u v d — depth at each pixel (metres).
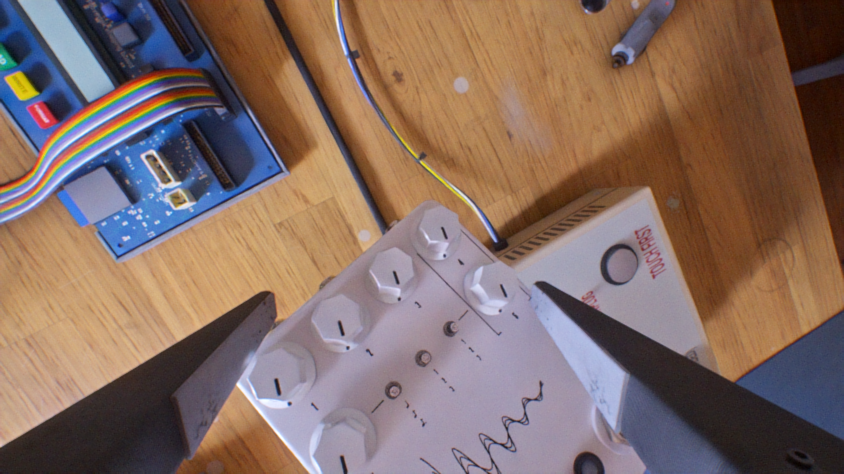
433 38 0.278
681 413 0.064
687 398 0.067
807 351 0.387
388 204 0.284
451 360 0.122
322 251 0.278
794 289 0.377
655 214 0.257
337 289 0.125
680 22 0.319
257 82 0.257
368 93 0.266
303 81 0.263
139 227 0.239
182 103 0.206
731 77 0.335
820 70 1.117
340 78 0.268
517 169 0.303
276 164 0.252
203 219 0.254
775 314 0.375
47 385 0.250
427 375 0.119
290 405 0.109
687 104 0.329
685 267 0.347
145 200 0.238
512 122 0.298
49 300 0.245
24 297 0.242
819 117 1.320
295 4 0.257
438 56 0.280
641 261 0.258
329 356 0.117
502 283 0.121
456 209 0.295
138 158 0.235
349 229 0.280
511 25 0.289
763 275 0.367
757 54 0.339
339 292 0.125
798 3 1.252
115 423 0.063
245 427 0.279
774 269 0.369
